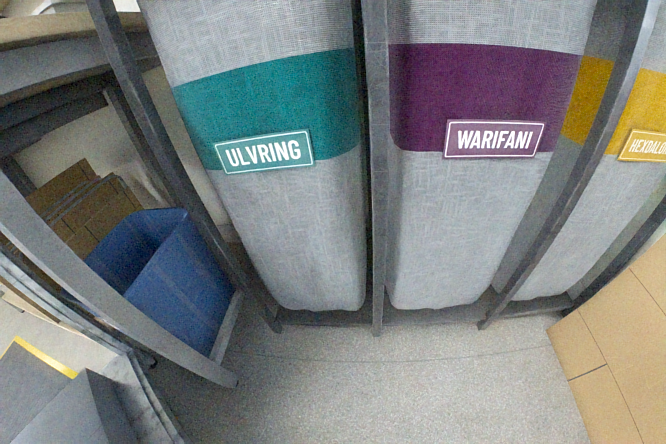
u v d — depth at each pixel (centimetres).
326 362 63.9
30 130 36.8
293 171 35.4
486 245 43.6
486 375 53.5
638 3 12.6
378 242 39.6
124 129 74.1
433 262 48.3
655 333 27.3
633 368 29.8
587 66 25.2
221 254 45.6
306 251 48.0
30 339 68.8
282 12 21.5
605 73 22.5
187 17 21.1
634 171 28.0
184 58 24.4
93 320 46.6
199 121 30.9
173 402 55.2
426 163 33.3
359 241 48.3
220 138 32.2
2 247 27.1
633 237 36.9
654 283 29.8
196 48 23.6
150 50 35.0
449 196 36.4
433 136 30.4
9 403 44.0
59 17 16.5
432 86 26.2
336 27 23.8
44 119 40.1
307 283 55.4
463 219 38.5
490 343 60.1
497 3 18.3
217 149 33.0
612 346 36.3
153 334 35.1
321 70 26.1
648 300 30.4
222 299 71.3
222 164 34.8
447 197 36.5
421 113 28.5
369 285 74.7
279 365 64.2
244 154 33.4
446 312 63.2
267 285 58.8
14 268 28.5
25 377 53.9
